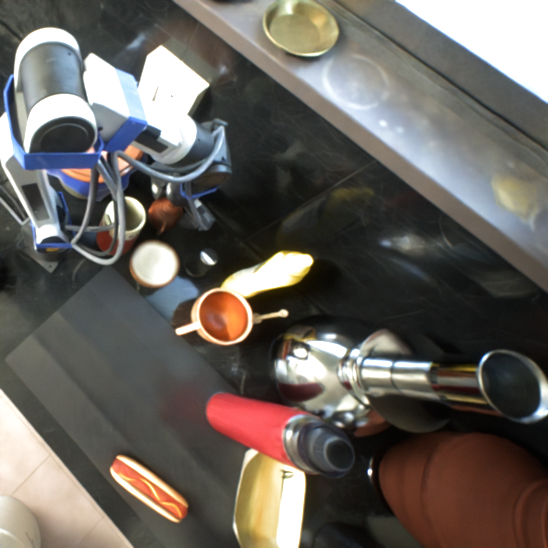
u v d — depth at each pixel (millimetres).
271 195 564
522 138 366
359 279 545
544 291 369
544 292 370
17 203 704
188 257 684
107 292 664
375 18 392
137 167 342
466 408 361
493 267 390
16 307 654
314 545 560
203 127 381
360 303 578
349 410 481
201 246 695
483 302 425
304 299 671
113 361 630
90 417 605
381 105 393
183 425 605
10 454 1291
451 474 459
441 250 420
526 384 346
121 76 303
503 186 369
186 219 576
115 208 367
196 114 568
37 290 663
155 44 534
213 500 576
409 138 382
